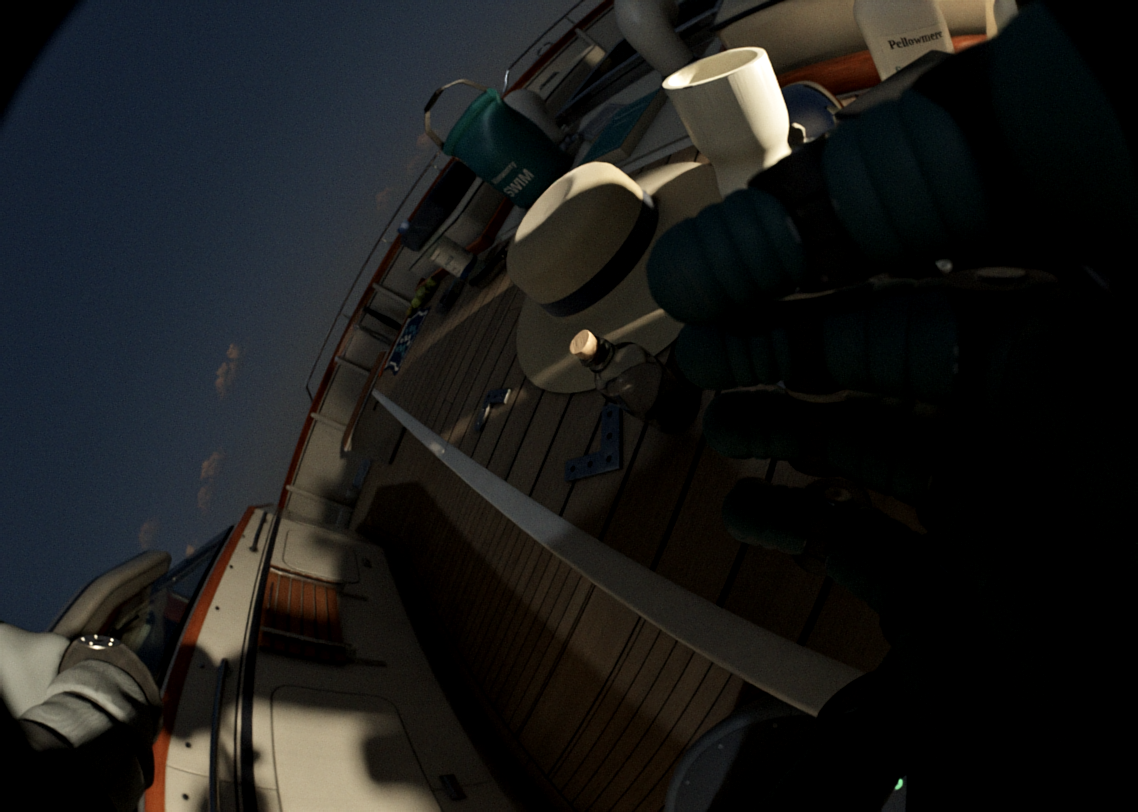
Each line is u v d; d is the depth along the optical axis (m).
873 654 0.099
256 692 0.583
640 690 0.686
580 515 0.279
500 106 0.581
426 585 1.659
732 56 0.149
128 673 0.063
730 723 0.369
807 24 0.184
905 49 0.087
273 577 1.120
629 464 0.264
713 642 0.165
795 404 0.053
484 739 0.873
